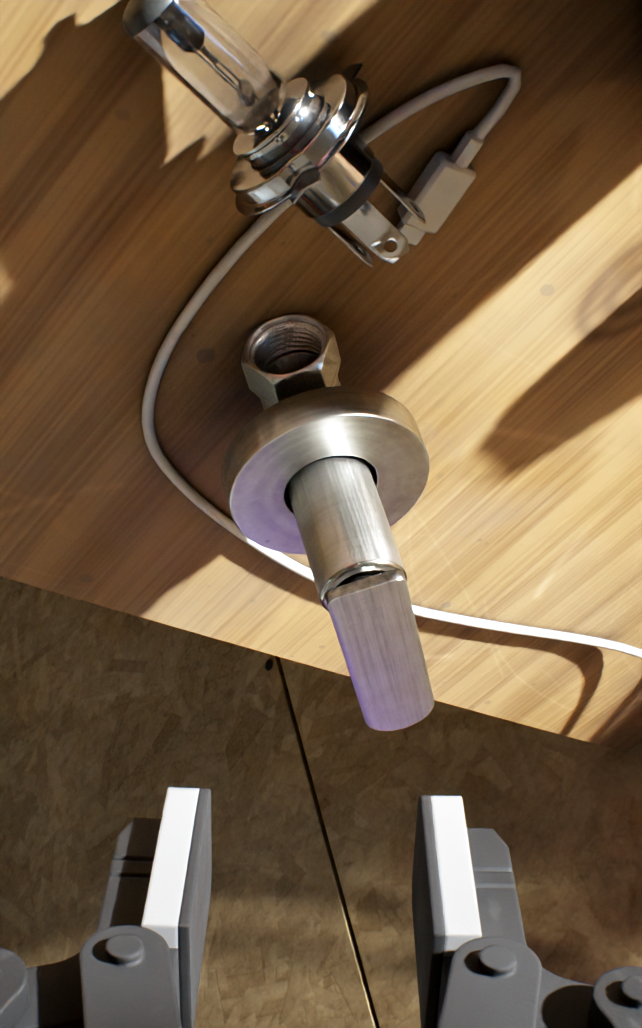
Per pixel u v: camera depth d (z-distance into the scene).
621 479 0.480
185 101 0.325
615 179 0.374
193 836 0.201
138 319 0.374
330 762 0.826
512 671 0.563
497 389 0.429
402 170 0.356
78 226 0.345
